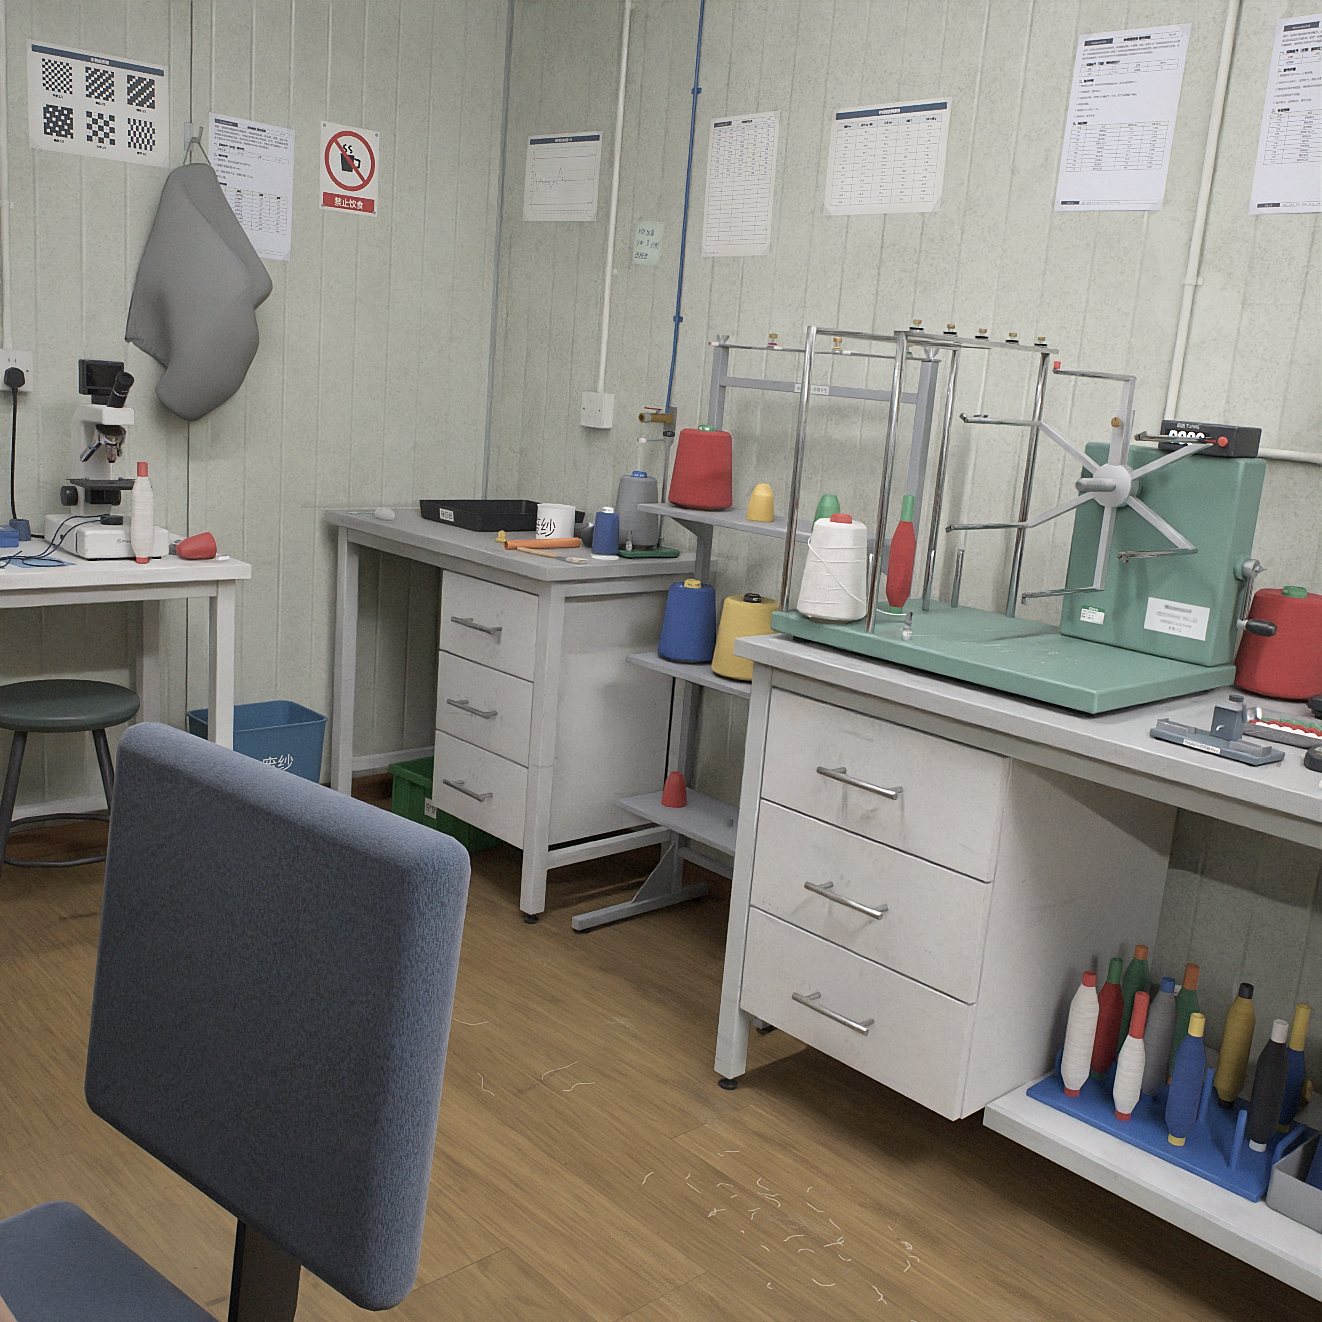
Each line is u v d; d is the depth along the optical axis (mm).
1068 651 2143
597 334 3456
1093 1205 2175
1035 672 1960
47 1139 2116
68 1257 1144
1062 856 2126
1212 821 2406
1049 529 2585
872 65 2782
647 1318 1832
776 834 2283
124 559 2817
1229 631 2118
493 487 3823
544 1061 2475
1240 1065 2117
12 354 2910
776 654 2205
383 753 3718
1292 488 2257
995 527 2187
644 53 3249
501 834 3103
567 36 3439
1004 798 1980
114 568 2706
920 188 2724
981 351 2658
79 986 2607
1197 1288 1991
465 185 3603
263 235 3261
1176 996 2187
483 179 3636
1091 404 2501
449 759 3227
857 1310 1883
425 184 3524
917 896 2084
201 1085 1082
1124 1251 2063
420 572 3761
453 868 939
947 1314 1890
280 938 1019
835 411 2929
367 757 3671
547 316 3590
